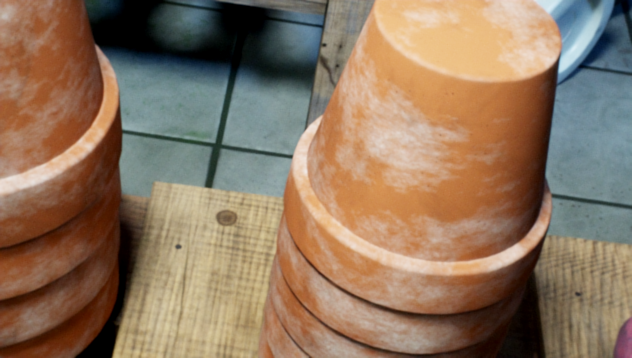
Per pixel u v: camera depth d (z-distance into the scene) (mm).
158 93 1454
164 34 1554
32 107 612
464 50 570
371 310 643
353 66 606
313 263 649
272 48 1564
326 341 680
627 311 878
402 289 623
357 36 1233
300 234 654
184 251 861
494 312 661
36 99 612
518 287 658
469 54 568
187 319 810
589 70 1635
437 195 593
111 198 717
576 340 847
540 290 882
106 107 683
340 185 622
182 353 787
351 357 676
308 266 660
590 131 1523
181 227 880
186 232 876
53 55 611
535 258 659
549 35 592
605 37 1711
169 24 1574
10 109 603
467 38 579
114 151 693
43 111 620
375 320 647
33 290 689
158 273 840
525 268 649
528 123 583
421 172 587
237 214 899
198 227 882
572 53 1576
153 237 867
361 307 645
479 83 555
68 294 715
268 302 752
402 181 594
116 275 800
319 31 1613
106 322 826
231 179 1349
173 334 798
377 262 616
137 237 894
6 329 696
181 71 1496
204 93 1468
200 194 911
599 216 1392
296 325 697
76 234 685
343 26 1225
